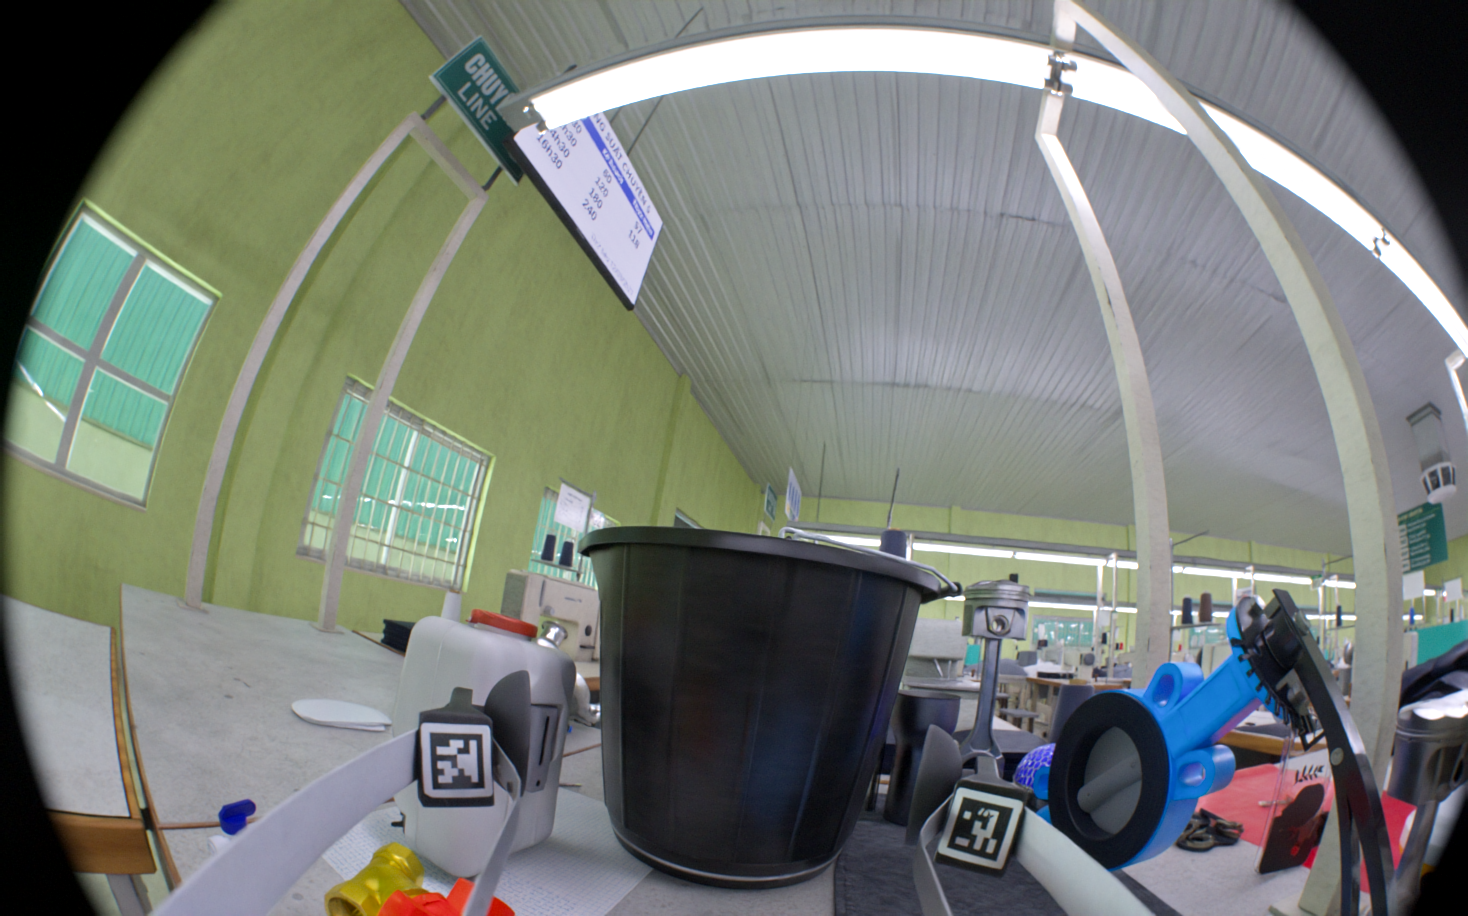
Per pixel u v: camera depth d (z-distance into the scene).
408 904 0.115
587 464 5.329
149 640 0.244
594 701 1.606
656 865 0.312
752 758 0.301
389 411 2.691
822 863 0.331
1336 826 0.091
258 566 1.723
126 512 0.780
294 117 1.028
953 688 1.020
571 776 0.489
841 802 0.329
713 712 0.304
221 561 1.400
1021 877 0.302
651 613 0.327
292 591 1.978
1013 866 0.326
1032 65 0.509
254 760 0.216
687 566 0.317
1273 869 0.154
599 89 0.738
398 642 0.932
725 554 0.311
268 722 0.292
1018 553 4.758
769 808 0.301
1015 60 0.514
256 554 1.708
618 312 5.494
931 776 0.116
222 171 0.760
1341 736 0.086
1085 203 0.630
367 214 1.900
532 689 0.283
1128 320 0.569
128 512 0.794
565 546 1.820
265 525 1.767
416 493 3.054
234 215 1.006
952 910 0.263
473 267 3.122
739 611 0.307
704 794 0.301
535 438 4.368
